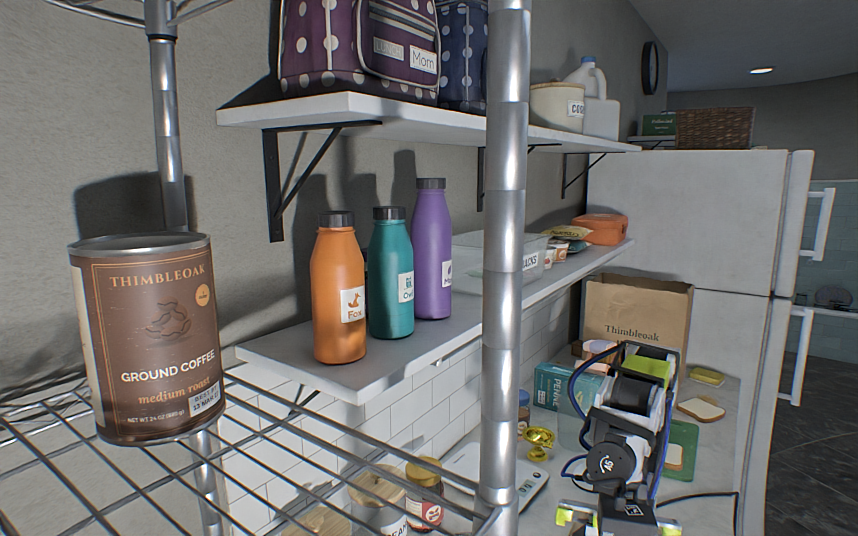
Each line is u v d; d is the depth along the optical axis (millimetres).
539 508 954
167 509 589
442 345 647
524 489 990
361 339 592
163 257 357
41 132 448
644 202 1667
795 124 4271
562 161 1645
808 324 1447
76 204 478
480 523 314
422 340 662
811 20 2570
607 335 1493
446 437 1147
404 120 545
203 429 397
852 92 4063
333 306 564
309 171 621
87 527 519
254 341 664
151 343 359
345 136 785
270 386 698
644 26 2525
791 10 2379
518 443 1194
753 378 1530
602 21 1880
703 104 4704
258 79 642
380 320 659
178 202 519
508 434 299
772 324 1478
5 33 429
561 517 632
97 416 374
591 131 1338
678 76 4033
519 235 279
